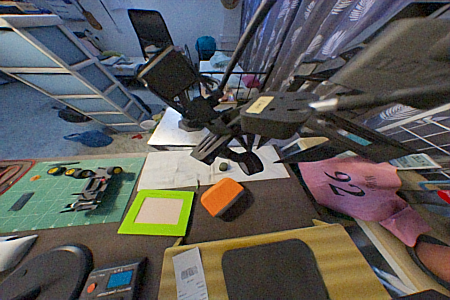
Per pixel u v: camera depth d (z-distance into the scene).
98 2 1.637
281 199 0.365
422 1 0.086
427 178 0.371
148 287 0.237
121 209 0.326
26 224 0.295
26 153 1.177
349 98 0.051
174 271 0.205
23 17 0.500
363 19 0.459
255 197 0.366
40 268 0.236
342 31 0.547
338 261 0.222
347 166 0.338
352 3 0.522
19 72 0.634
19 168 0.395
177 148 1.302
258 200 0.360
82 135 1.196
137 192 0.361
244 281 0.193
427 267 0.208
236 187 0.351
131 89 2.231
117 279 0.224
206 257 0.218
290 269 0.205
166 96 0.107
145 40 1.170
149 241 0.285
